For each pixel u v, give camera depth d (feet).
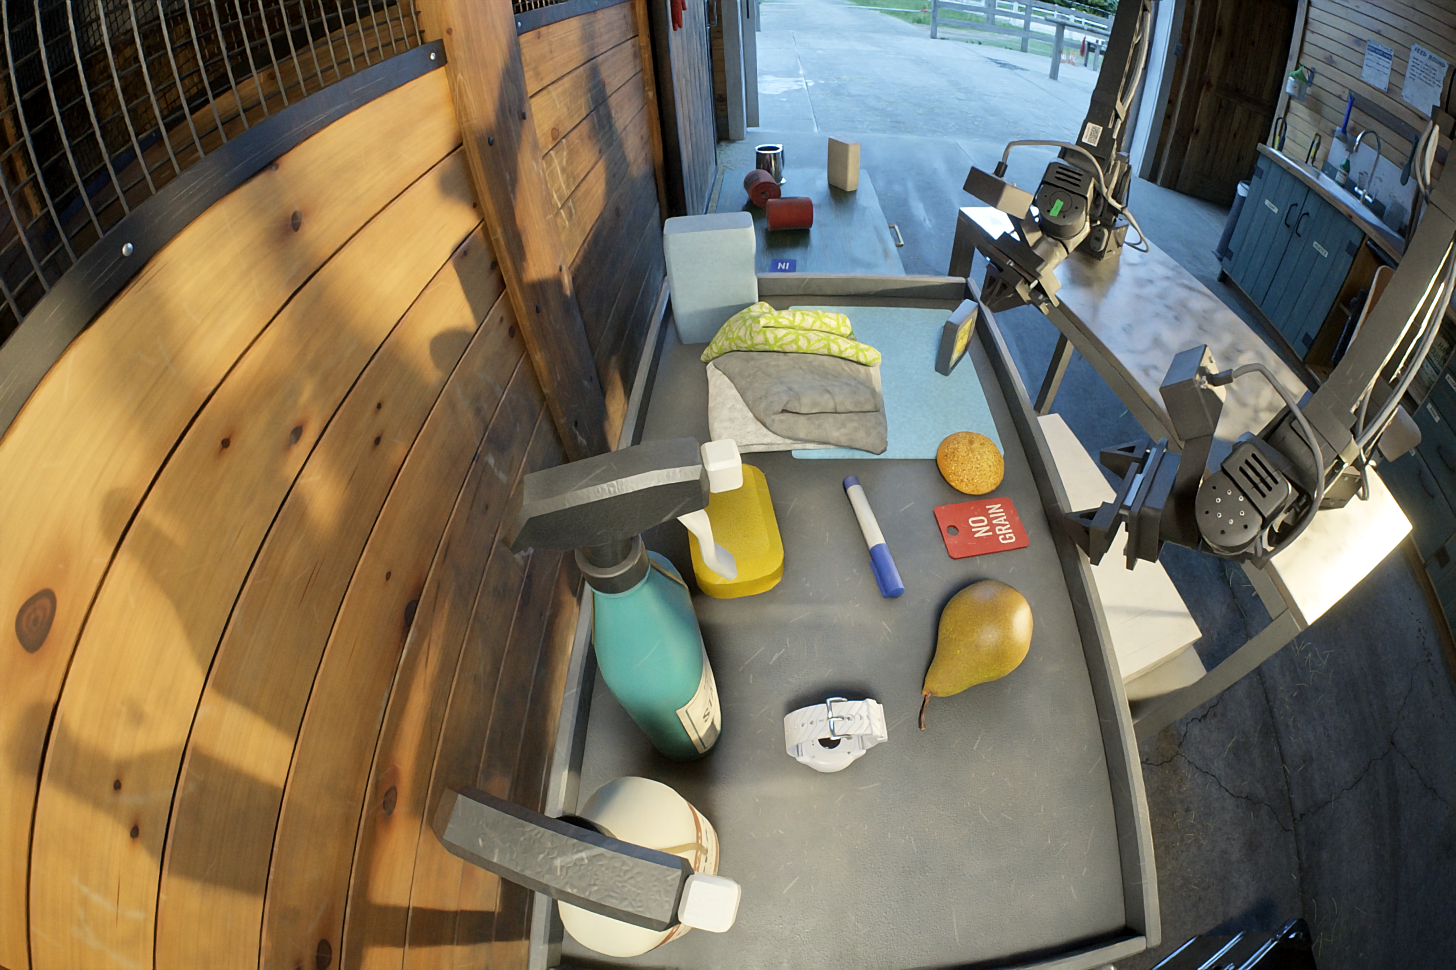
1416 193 0.688
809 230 4.889
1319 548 1.498
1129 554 1.362
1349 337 3.562
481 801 0.470
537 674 3.319
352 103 1.406
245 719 1.096
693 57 7.073
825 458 2.004
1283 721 3.293
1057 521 1.705
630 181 5.325
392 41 1.581
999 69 21.735
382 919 1.438
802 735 1.203
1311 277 5.595
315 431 1.527
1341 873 2.165
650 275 6.438
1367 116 4.194
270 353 1.289
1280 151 5.956
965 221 3.199
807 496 1.899
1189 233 9.497
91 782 0.491
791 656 1.538
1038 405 4.804
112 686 0.647
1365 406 1.180
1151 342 2.309
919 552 1.738
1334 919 1.903
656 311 2.446
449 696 2.307
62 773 0.410
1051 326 6.913
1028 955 0.945
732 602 1.655
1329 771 2.843
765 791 1.296
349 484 1.714
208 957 0.603
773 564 1.577
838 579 1.691
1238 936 1.888
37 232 1.916
